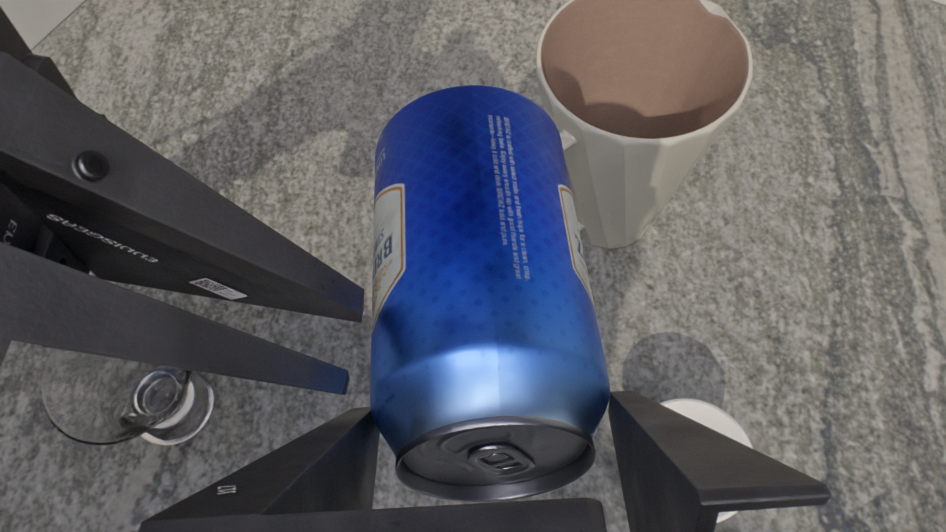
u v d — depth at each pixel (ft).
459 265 0.618
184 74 2.433
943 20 2.367
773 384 1.856
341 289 0.625
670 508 0.424
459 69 2.380
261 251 0.571
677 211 2.098
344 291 0.628
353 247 2.100
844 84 2.271
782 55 2.336
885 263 1.991
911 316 1.918
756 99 2.263
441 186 0.676
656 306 1.969
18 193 0.499
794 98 2.257
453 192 0.668
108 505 1.806
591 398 0.605
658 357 1.904
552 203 0.692
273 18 2.528
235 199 2.196
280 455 0.499
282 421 1.879
